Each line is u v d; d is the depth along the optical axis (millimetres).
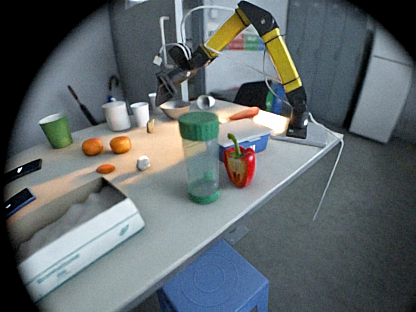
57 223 323
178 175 498
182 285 562
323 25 2424
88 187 350
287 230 1319
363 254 1163
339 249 1197
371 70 2220
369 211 1475
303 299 954
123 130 742
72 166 529
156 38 1029
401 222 1378
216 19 1957
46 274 234
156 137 687
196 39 2039
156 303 925
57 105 1332
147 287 273
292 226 1348
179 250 323
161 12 903
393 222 1379
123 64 1482
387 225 1355
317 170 1939
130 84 1537
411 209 1495
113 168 506
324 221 1389
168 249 324
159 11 910
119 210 303
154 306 912
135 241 334
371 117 2480
